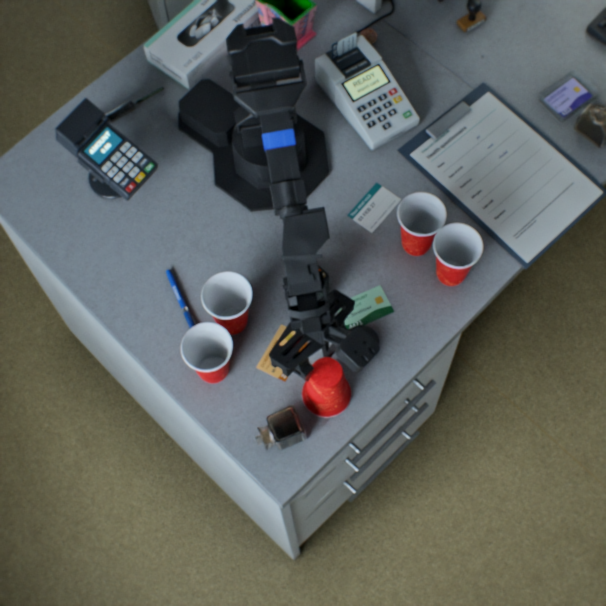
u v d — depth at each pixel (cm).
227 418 155.8
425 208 162.3
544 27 186.7
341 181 172.8
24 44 278.4
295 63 131.1
